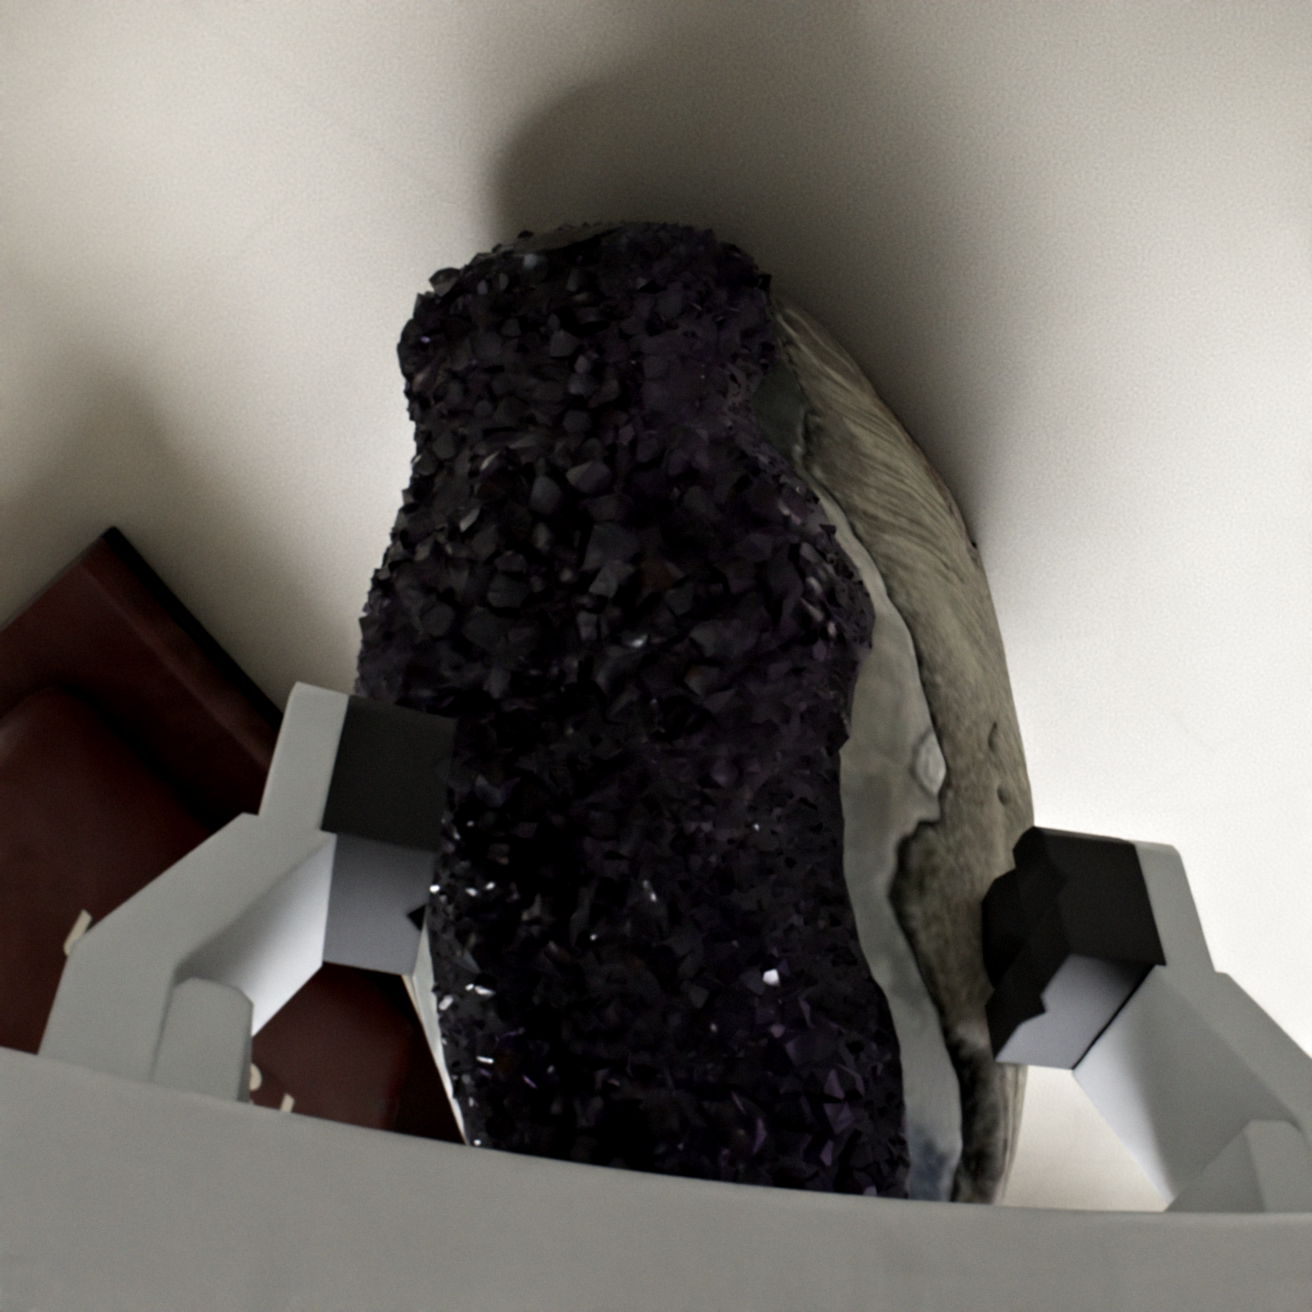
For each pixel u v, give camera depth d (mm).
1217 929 273
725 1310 82
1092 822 261
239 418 219
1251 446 236
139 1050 88
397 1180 82
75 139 200
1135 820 261
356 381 219
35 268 207
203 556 227
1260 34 211
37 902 182
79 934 185
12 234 204
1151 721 254
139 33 195
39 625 214
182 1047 89
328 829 111
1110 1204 302
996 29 208
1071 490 236
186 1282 71
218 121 202
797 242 217
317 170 206
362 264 212
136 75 198
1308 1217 104
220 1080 89
